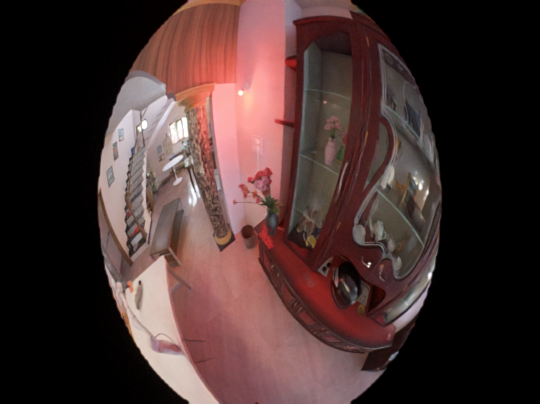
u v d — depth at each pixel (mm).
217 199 1360
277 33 345
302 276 826
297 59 338
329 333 525
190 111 688
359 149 319
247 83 751
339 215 505
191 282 1189
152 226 1694
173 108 2603
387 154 214
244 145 1189
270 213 1004
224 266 1490
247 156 1219
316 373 413
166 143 2971
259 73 638
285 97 613
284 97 607
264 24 328
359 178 367
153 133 1828
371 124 236
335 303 609
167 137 2905
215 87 771
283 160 872
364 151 308
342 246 546
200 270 1365
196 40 276
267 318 1038
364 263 406
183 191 2821
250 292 1269
